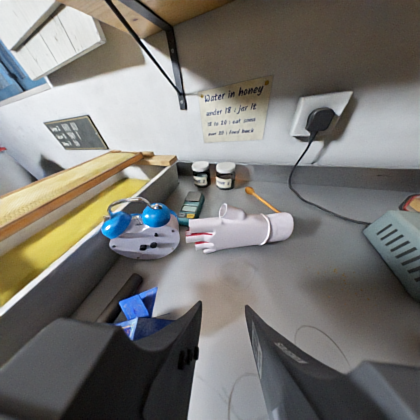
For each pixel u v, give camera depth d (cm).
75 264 19.5
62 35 32.4
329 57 25.1
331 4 21.6
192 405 13.3
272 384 5.6
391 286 18.7
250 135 38.7
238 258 24.6
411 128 27.3
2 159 71.2
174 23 28.3
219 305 19.4
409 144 28.9
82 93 49.4
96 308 21.1
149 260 26.6
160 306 20.3
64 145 75.7
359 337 15.4
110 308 17.8
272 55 27.3
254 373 14.4
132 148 59.4
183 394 6.0
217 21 26.9
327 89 27.8
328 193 35.6
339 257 22.6
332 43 24.0
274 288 20.2
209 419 12.6
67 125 63.2
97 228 21.3
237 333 16.9
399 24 20.8
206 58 31.1
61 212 41.6
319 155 36.2
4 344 14.2
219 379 14.3
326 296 18.7
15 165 76.8
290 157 39.0
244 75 30.8
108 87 44.3
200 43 29.8
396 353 14.2
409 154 29.9
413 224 18.3
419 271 16.6
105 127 56.7
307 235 26.6
